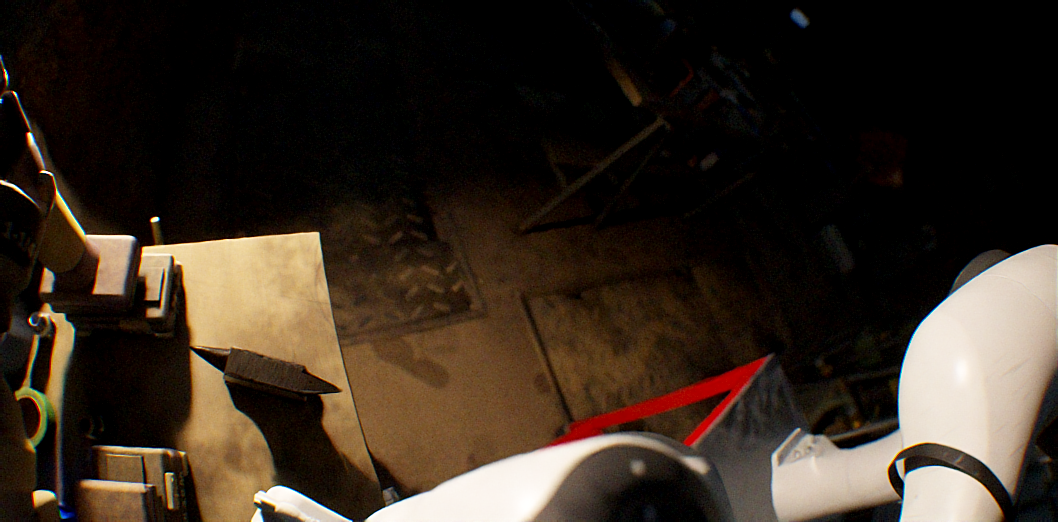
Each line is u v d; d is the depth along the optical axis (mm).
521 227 1744
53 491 137
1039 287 102
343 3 2014
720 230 2800
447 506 109
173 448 230
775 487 536
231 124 1281
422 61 2072
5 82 76
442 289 1423
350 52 1819
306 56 1655
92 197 599
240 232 1129
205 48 1367
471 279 1510
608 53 1142
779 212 3854
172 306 273
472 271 1531
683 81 1151
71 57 375
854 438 1316
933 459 119
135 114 815
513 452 1237
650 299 1971
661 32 1101
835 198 3776
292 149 1381
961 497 91
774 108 2169
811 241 3856
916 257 4326
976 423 101
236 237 1114
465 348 1356
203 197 1103
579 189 1574
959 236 4519
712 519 95
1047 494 270
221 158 1203
